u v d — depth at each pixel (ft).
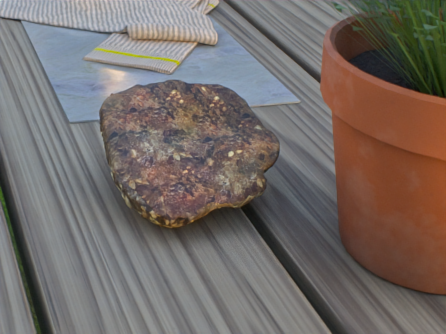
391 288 1.613
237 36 2.809
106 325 1.486
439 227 1.496
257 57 2.648
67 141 2.098
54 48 2.636
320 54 2.682
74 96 2.323
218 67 2.548
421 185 1.461
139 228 1.764
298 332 1.489
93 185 1.913
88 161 2.011
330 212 1.848
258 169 1.808
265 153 1.837
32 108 2.259
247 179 1.787
